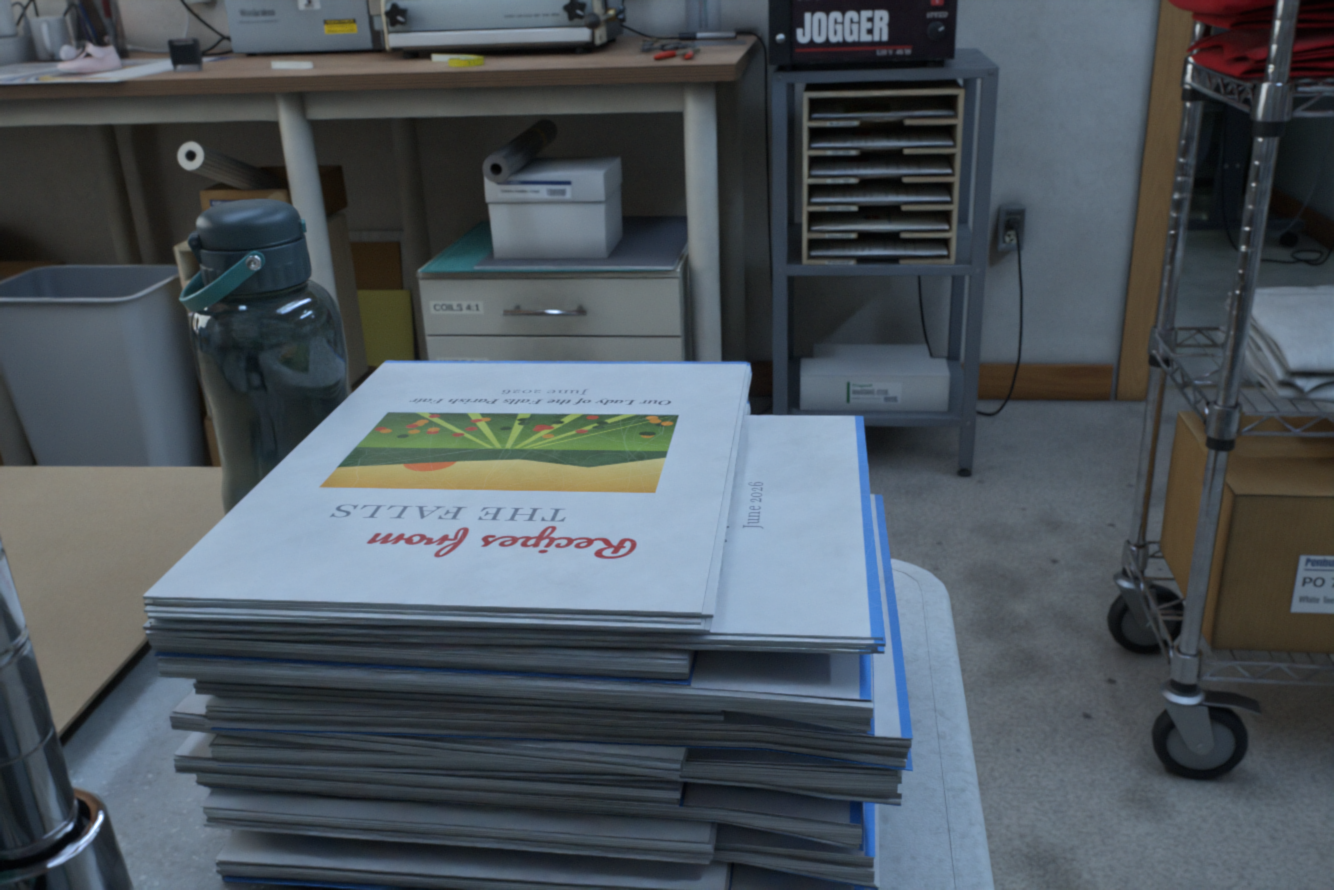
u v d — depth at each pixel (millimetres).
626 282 2329
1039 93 2788
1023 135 2830
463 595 450
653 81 2163
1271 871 1518
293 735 479
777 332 2577
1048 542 2352
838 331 3079
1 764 292
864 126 2621
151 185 3181
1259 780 1679
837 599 453
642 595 445
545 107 2273
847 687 436
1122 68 2743
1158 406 1807
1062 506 2495
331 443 595
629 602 440
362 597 451
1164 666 1945
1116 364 3014
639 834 470
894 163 2510
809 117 2465
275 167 2775
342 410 638
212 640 462
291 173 2375
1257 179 1366
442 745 466
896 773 455
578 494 529
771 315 3087
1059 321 2991
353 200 3120
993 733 1800
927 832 543
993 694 1892
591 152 2986
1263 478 1578
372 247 3142
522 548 483
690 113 2225
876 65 2412
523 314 2338
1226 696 1641
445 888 490
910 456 2764
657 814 475
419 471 559
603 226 2352
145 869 541
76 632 692
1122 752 1747
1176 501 1801
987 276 2972
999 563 2282
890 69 2337
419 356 3269
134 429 2546
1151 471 1849
